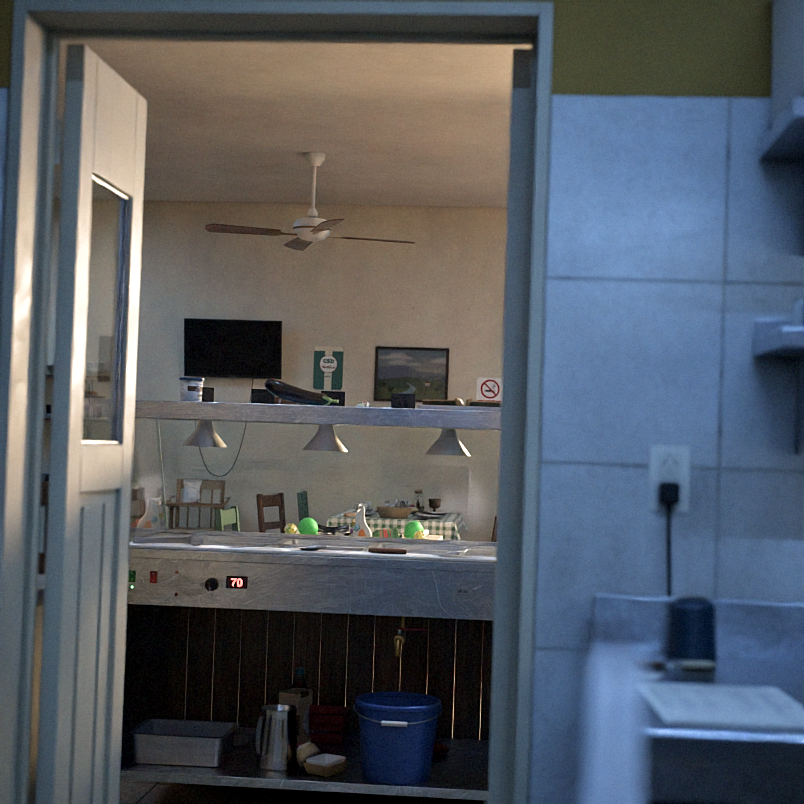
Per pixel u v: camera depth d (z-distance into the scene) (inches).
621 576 98.08
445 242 408.11
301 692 190.39
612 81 99.43
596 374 98.66
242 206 413.52
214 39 107.15
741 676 86.52
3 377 102.35
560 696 98.17
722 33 98.89
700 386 98.02
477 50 246.19
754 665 91.23
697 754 68.76
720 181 98.35
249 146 334.04
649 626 95.62
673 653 92.26
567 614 98.32
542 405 98.91
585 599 98.24
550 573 98.51
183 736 179.80
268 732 180.29
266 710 180.71
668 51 99.17
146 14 102.96
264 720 180.95
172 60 259.72
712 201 98.36
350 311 409.83
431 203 404.42
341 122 305.51
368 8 100.92
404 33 105.48
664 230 98.57
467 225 407.72
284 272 411.84
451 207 408.28
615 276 98.76
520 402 103.87
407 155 338.12
